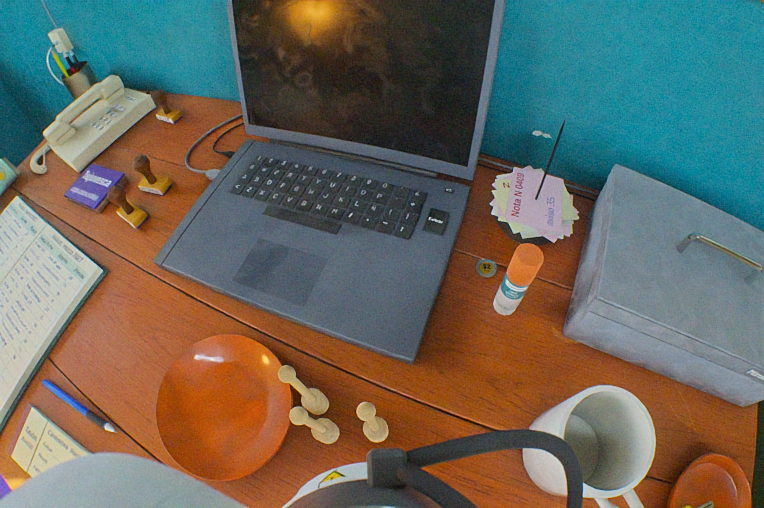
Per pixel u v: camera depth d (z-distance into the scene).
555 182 0.411
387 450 0.105
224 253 0.414
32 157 0.592
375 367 0.351
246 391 0.339
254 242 0.419
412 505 0.089
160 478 0.054
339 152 0.480
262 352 0.349
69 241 0.466
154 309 0.399
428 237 0.407
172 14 0.496
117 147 0.588
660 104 0.323
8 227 0.492
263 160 0.493
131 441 0.316
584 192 0.452
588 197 0.444
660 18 0.256
